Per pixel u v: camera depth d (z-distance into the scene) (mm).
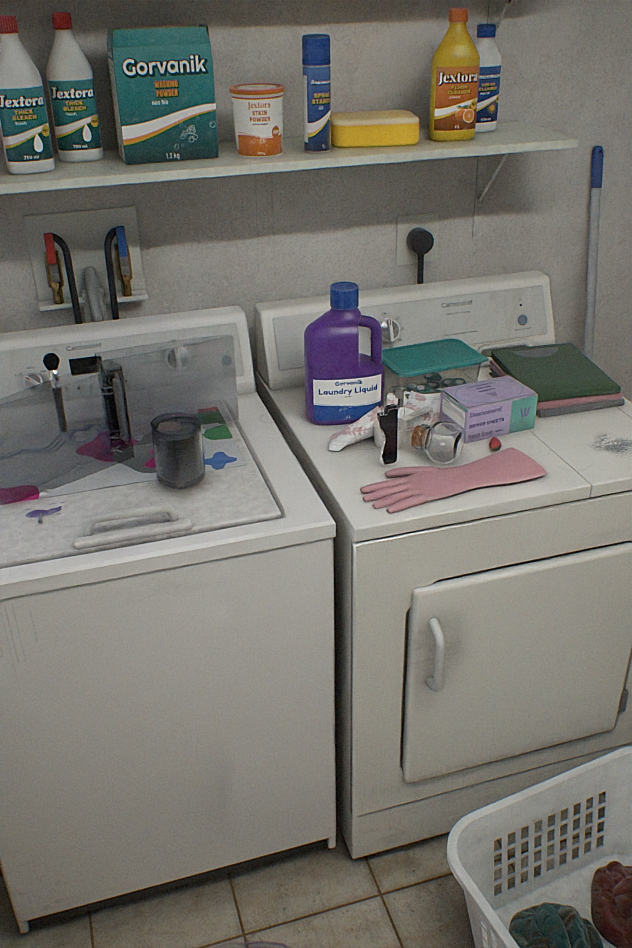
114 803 1738
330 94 1790
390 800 1922
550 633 1800
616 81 2171
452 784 1959
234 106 1760
